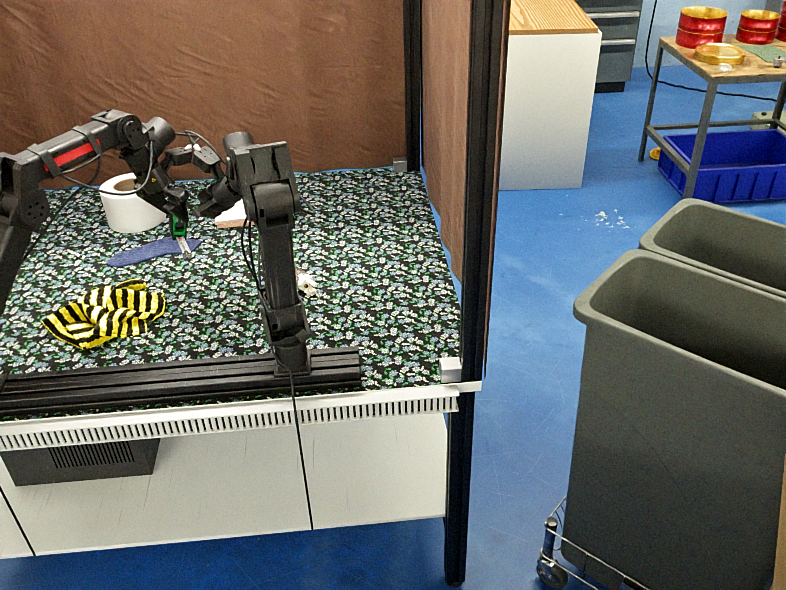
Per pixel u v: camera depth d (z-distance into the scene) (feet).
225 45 6.489
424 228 6.272
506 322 8.944
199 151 4.869
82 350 5.016
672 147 11.641
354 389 4.622
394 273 5.707
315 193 6.867
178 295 5.535
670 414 4.293
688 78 16.030
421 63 6.655
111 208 6.221
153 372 4.605
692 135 11.970
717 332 4.743
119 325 5.108
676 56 10.884
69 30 6.259
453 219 5.432
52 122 6.725
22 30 6.234
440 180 6.216
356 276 5.686
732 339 4.695
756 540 4.338
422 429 6.440
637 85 15.735
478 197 3.923
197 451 6.292
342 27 6.491
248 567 6.213
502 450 7.232
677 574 4.941
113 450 5.880
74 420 4.468
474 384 4.668
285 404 4.539
